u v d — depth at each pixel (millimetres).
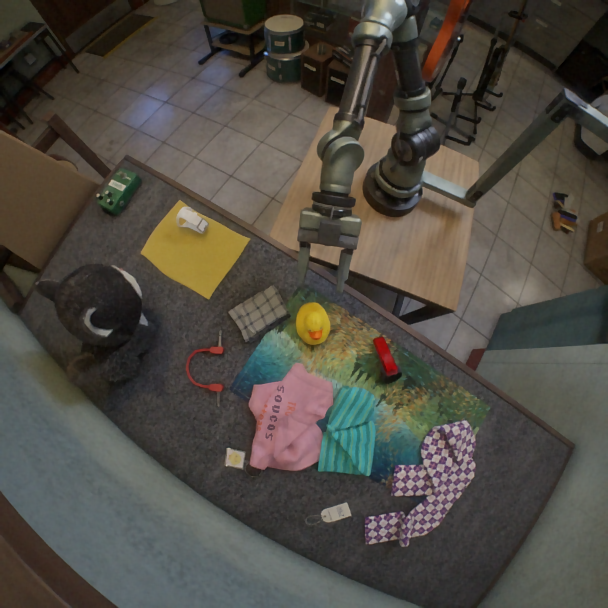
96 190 635
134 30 1876
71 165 1276
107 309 379
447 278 723
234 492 509
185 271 591
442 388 545
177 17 1897
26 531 112
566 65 1673
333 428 508
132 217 618
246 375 552
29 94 1715
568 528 401
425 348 561
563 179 1554
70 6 1489
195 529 403
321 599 376
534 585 376
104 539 271
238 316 555
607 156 1519
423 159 549
